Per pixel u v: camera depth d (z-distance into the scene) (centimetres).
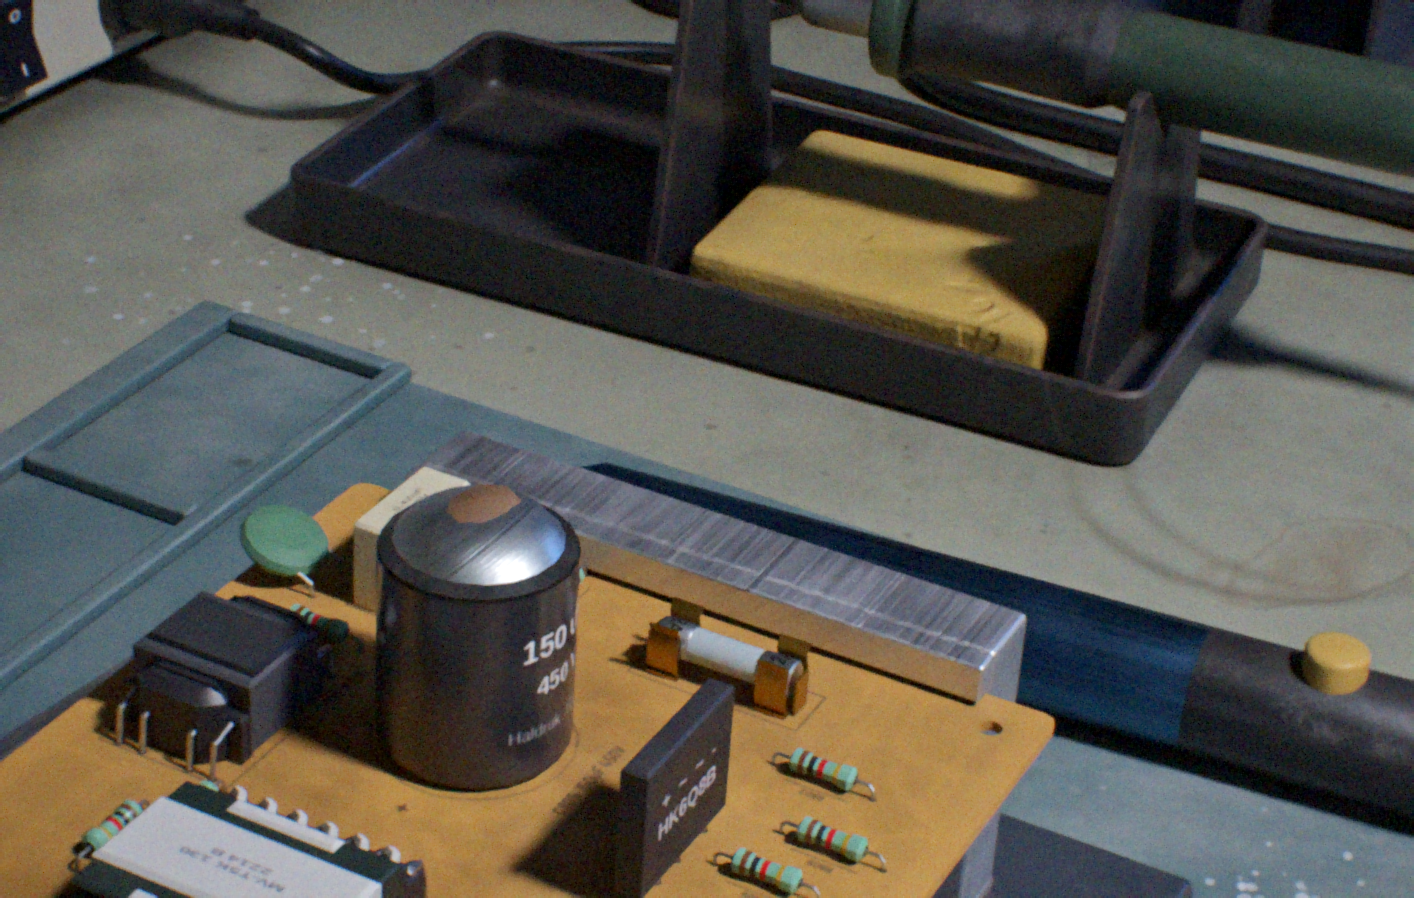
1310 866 45.3
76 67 65.8
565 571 37.1
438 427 54.9
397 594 37.0
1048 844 44.4
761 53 61.7
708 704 36.3
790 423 56.2
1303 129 54.5
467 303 59.5
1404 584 52.6
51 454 52.7
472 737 37.5
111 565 50.4
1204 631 47.0
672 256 60.2
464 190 63.1
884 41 56.9
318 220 60.5
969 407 56.0
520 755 37.9
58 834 36.9
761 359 57.5
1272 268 62.8
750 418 56.2
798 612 41.0
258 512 42.0
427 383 56.7
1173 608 51.5
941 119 67.3
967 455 55.5
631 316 58.3
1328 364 59.4
